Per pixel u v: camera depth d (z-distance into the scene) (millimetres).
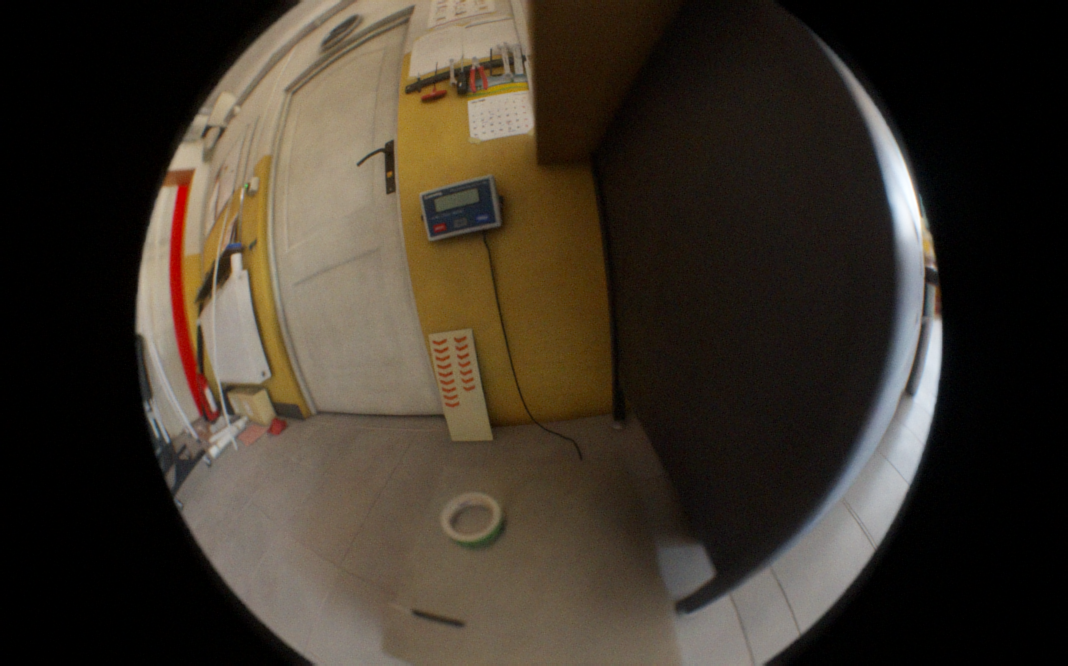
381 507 468
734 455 181
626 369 591
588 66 198
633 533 275
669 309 329
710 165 166
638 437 667
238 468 374
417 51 437
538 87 248
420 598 176
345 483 529
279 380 822
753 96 74
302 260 746
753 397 162
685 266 266
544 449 693
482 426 757
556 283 695
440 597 185
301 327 841
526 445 721
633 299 481
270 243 682
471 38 435
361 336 842
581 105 304
